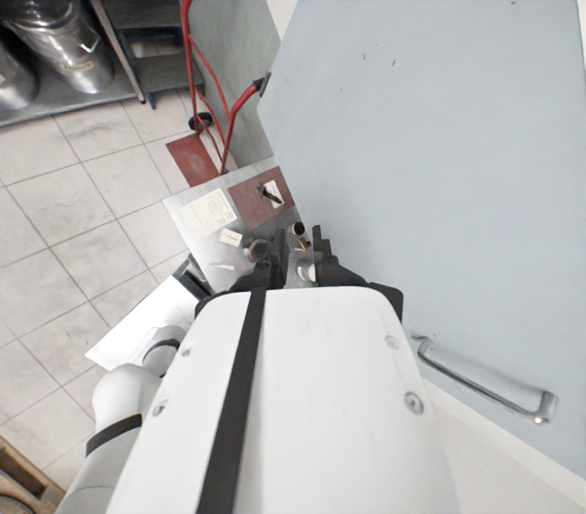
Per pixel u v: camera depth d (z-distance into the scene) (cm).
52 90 108.5
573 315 13.8
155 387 49.1
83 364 127.4
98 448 36.0
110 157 131.5
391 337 7.3
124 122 134.4
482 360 22.0
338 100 22.3
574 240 12.2
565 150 10.9
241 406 5.2
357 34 17.4
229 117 80.2
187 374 6.7
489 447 68.4
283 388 5.8
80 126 123.7
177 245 152.4
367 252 30.6
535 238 13.8
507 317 17.7
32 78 100.8
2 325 109.5
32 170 114.0
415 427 5.0
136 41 135.7
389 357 6.5
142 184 140.6
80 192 124.8
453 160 15.9
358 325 7.6
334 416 5.2
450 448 72.9
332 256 12.8
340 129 24.0
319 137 27.7
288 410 5.4
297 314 8.2
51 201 118.4
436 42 13.4
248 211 90.6
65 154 120.8
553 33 9.5
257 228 95.1
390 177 21.4
